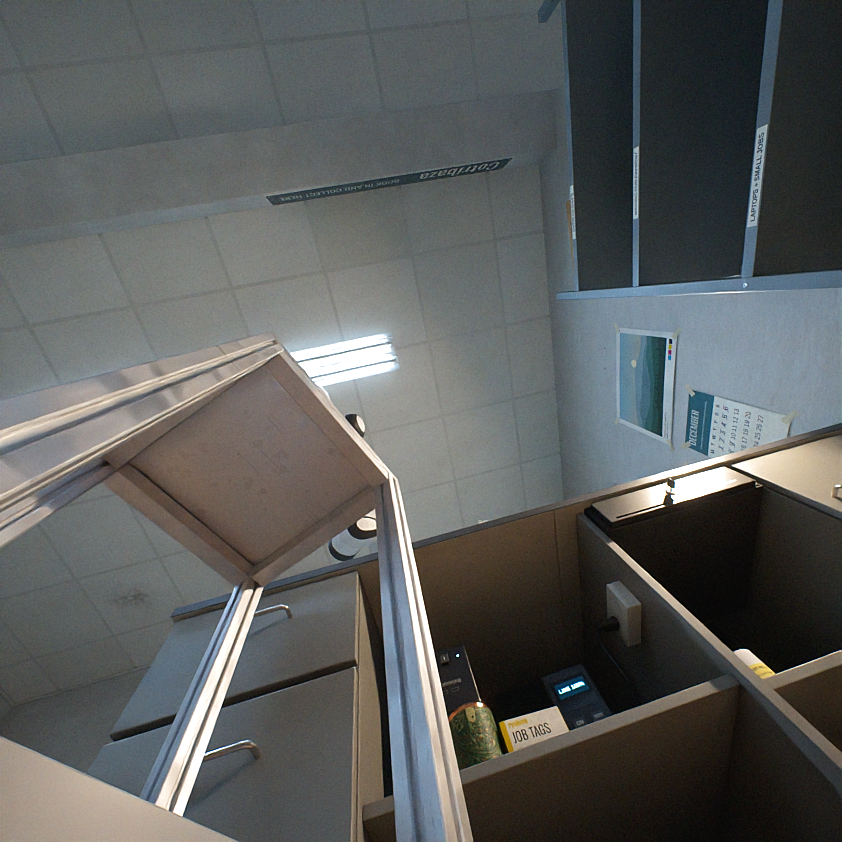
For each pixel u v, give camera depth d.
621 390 2.110
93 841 0.148
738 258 1.253
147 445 0.614
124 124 1.950
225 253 2.217
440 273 2.486
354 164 1.999
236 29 1.916
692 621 0.626
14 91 1.834
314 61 2.016
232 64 1.956
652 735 0.540
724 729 0.574
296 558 0.735
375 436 2.763
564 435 2.962
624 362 2.026
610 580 0.858
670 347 1.689
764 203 0.809
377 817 0.478
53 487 0.510
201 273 2.226
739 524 0.935
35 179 1.773
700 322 1.512
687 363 1.624
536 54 2.199
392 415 2.737
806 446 1.011
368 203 2.277
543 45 2.192
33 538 2.526
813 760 0.457
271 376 0.653
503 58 2.174
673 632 0.672
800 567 0.874
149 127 1.973
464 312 2.599
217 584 2.901
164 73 1.917
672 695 0.545
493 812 0.525
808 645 0.901
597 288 1.566
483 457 2.995
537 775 0.517
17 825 0.135
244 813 0.474
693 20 1.005
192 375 0.331
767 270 0.862
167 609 2.887
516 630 1.051
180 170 1.866
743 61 1.061
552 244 2.458
